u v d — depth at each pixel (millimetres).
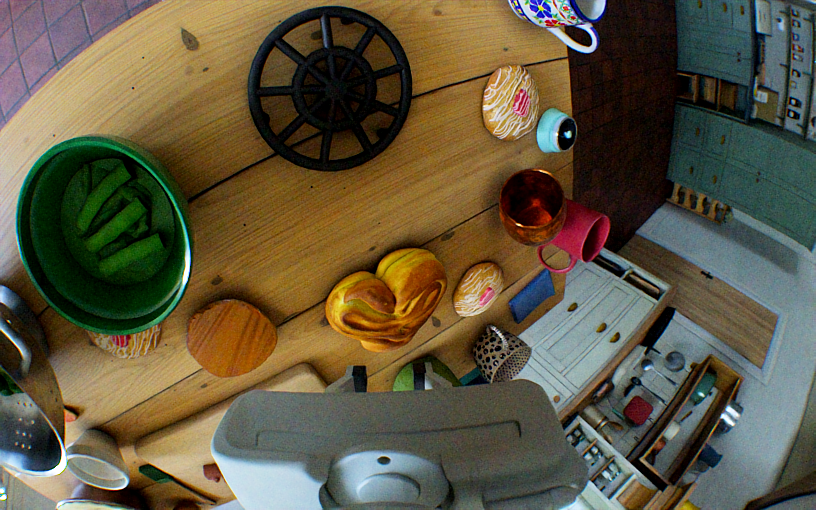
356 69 253
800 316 1465
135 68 156
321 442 139
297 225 295
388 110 268
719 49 1659
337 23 224
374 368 450
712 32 1621
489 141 366
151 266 197
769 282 1911
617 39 1617
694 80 2132
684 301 2242
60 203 133
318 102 235
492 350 510
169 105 187
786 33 1026
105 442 232
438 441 141
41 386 117
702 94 2425
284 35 196
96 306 161
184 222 166
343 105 246
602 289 2013
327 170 267
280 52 214
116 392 247
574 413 1450
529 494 113
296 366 367
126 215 165
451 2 259
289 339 350
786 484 611
